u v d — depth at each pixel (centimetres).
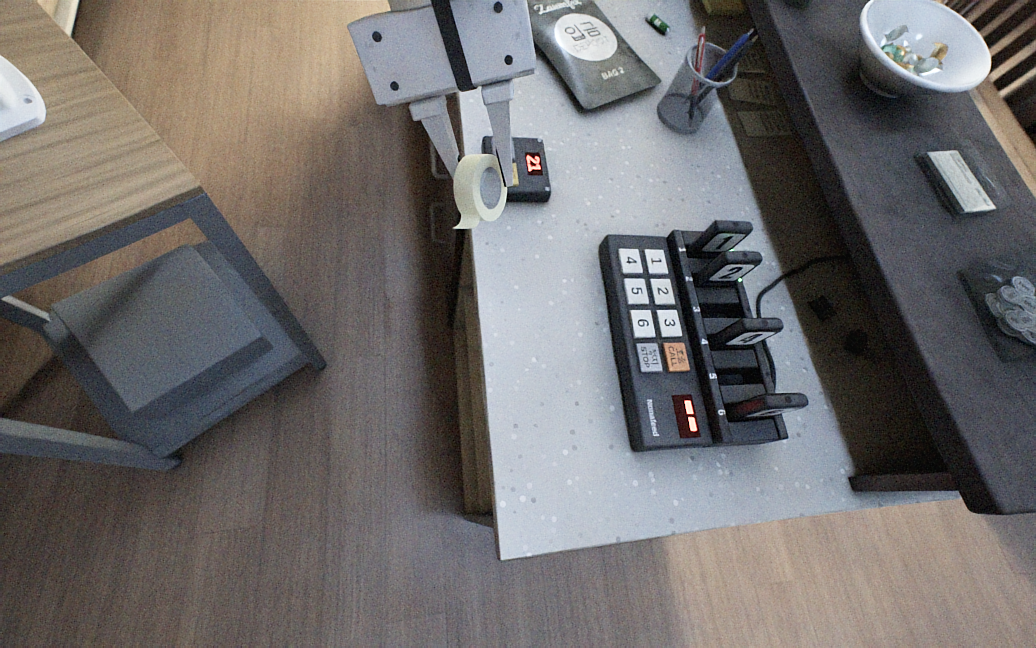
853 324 68.0
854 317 68.5
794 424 59.9
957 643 145.2
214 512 120.3
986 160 63.0
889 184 58.0
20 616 107.9
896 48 64.2
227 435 127.3
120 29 169.3
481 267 59.7
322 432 132.0
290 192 158.3
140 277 114.3
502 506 49.4
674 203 70.2
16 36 65.1
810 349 64.9
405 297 152.1
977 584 153.5
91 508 116.4
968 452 45.7
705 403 54.8
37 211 57.0
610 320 60.4
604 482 52.4
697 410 54.1
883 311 52.5
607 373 57.5
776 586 140.6
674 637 130.0
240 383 118.8
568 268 62.2
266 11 185.9
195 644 110.6
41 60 64.5
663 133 75.5
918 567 151.7
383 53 31.7
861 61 62.5
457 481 133.9
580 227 65.2
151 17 173.9
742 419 53.9
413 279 155.0
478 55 31.7
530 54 31.7
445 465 134.9
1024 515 166.2
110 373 105.4
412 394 140.7
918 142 62.1
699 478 54.8
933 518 159.1
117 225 58.9
